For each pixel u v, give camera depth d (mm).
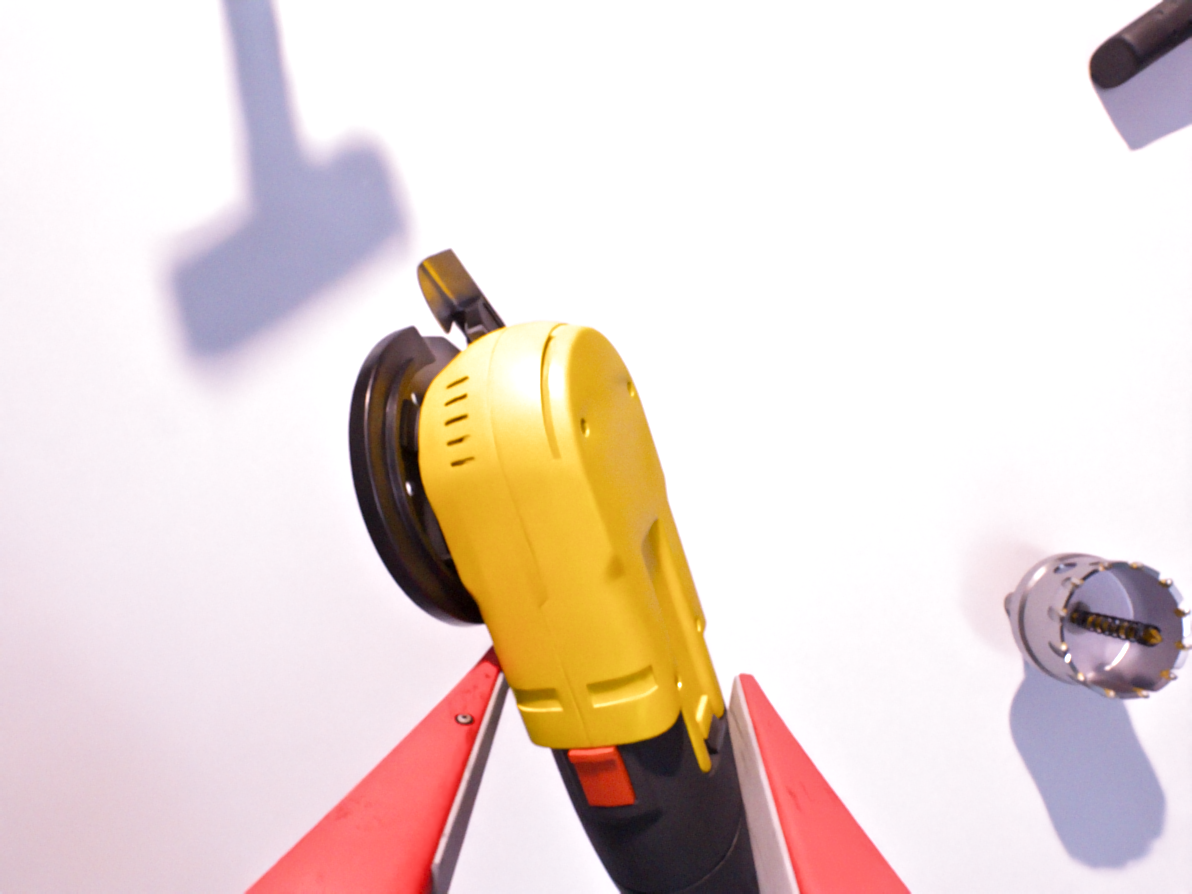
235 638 383
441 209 397
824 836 129
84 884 375
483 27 402
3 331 385
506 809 384
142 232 390
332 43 398
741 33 408
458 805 127
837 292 403
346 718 383
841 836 130
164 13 396
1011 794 395
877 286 404
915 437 402
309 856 111
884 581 397
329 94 397
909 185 408
